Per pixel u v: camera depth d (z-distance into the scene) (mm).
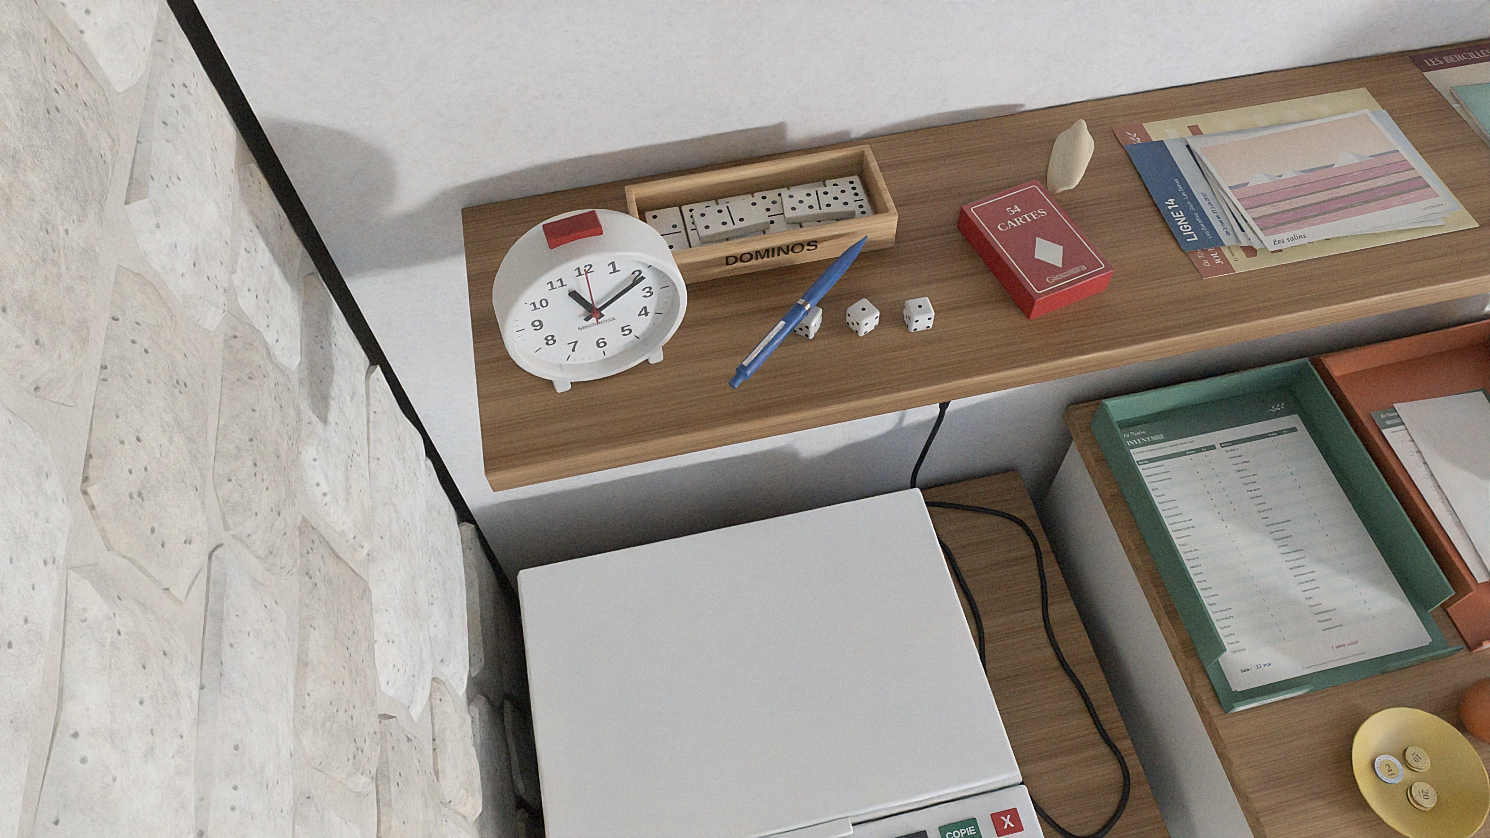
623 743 890
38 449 330
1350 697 935
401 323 793
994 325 640
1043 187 677
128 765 345
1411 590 987
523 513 1080
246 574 496
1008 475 1220
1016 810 862
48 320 351
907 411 1079
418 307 782
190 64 535
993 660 1097
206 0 543
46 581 321
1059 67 721
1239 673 944
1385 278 655
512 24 599
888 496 1017
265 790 452
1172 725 1035
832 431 1079
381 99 621
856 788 865
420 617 770
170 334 456
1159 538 993
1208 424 1094
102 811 327
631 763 880
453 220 716
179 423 438
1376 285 652
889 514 1006
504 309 547
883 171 716
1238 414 1100
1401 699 933
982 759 876
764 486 1148
